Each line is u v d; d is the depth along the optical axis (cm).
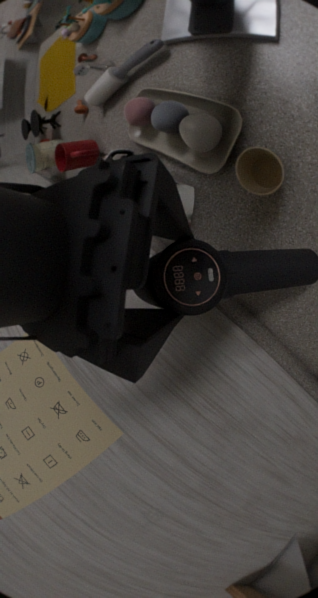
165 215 8.9
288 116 11.6
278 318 29.9
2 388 18.8
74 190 6.1
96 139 35.4
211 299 12.4
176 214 9.2
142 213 7.0
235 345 31.2
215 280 12.3
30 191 7.8
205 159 23.4
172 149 25.4
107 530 10.2
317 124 9.6
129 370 8.4
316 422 23.0
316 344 25.5
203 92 15.9
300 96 8.3
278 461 18.6
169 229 11.3
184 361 27.8
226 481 16.8
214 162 22.6
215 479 17.0
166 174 7.2
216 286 12.3
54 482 13.3
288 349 30.7
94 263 6.5
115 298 6.2
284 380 28.3
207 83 14.4
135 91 21.2
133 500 14.1
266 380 27.9
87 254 6.3
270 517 11.3
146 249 7.0
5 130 68.9
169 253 12.3
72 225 6.2
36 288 5.4
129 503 13.8
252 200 23.0
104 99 23.9
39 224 5.1
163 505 14.1
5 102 50.0
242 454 19.6
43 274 5.4
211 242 32.6
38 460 14.6
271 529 9.3
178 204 9.2
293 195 18.2
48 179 56.8
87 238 6.0
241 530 10.5
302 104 9.0
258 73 9.1
